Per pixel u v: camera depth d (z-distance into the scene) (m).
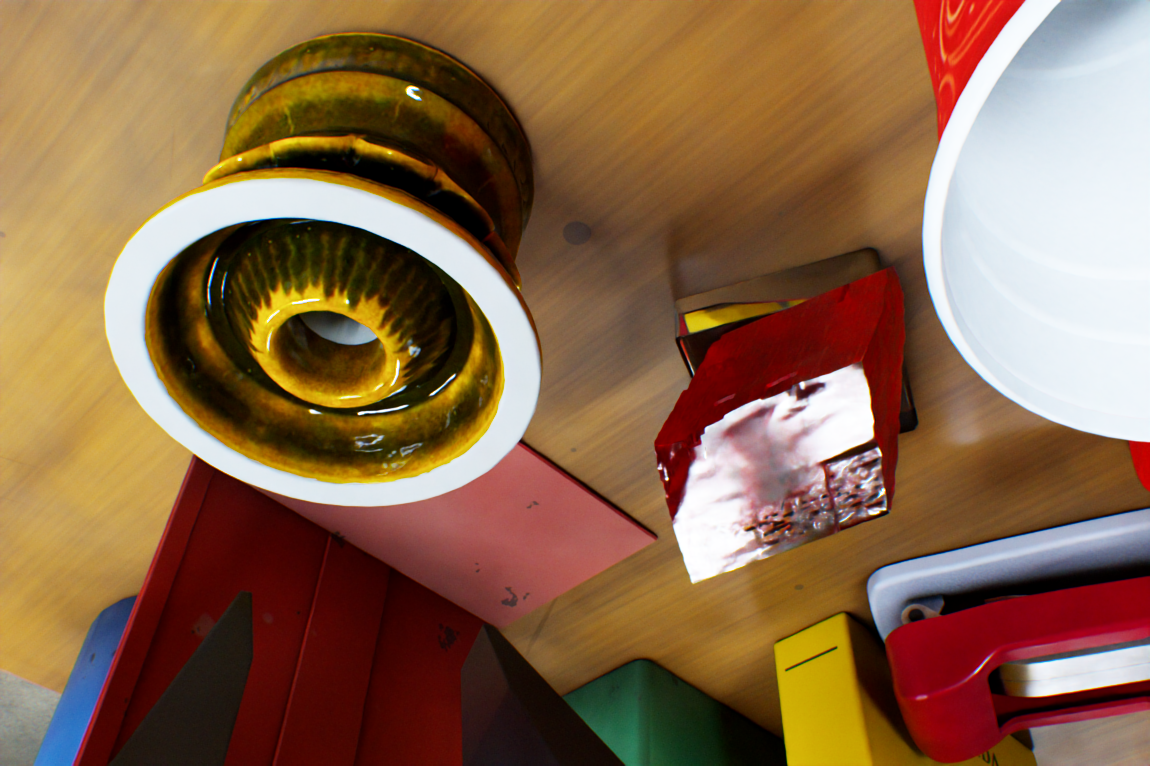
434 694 0.333
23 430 0.309
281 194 0.173
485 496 0.320
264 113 0.216
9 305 0.276
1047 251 0.157
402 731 0.317
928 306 0.268
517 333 0.192
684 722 0.378
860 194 0.246
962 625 0.316
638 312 0.272
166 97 0.234
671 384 0.289
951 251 0.132
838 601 0.356
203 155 0.243
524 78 0.228
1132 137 0.176
